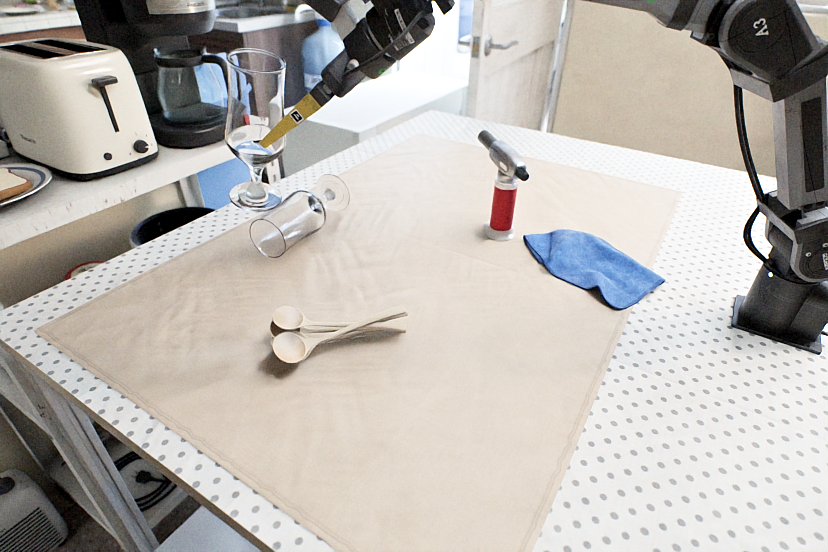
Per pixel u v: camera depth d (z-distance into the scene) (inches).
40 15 96.41
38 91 29.97
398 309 24.07
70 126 31.04
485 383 22.19
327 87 20.56
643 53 79.66
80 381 21.96
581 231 31.33
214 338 24.38
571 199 37.91
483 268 29.87
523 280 28.88
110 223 48.28
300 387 21.83
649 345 24.47
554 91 90.00
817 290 23.59
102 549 47.59
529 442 19.63
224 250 31.12
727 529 16.86
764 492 18.02
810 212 21.65
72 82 30.18
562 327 25.46
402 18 19.34
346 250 31.34
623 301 27.19
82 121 31.27
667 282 28.99
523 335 24.90
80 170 32.59
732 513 17.34
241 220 34.46
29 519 43.44
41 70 29.33
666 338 24.92
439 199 37.59
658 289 28.40
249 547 39.20
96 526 49.42
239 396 21.35
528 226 34.29
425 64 121.87
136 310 26.08
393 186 39.41
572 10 82.16
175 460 18.76
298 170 67.44
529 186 39.80
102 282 28.16
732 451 19.45
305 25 106.17
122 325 25.07
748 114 76.11
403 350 23.87
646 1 18.07
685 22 18.21
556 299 27.42
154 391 21.51
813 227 21.17
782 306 24.18
